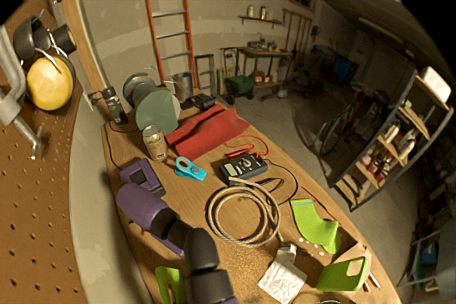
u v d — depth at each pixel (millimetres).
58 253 114
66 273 111
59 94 140
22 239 72
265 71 2650
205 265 147
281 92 2406
